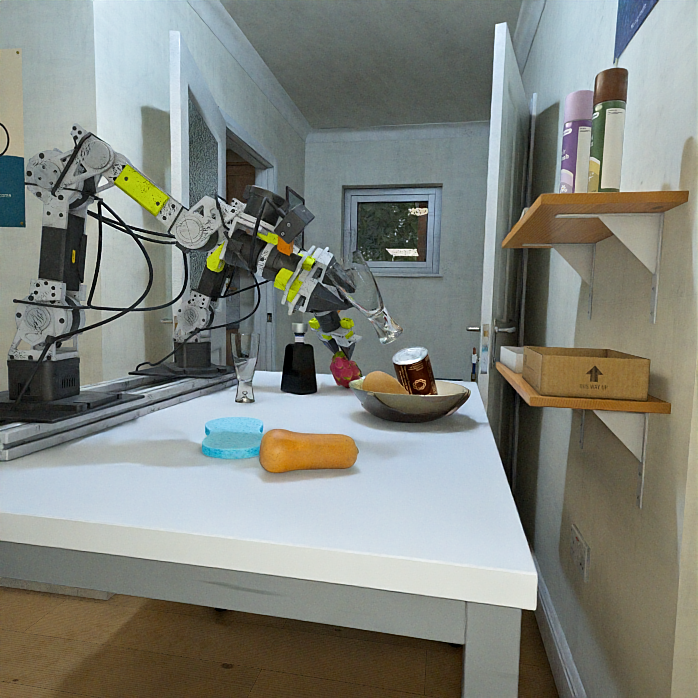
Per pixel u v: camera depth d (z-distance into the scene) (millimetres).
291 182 3794
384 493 607
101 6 1709
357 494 601
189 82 1862
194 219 813
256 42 2726
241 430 836
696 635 787
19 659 1522
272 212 832
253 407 1105
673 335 834
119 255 1843
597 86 854
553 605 1602
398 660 1546
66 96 1715
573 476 1417
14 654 1543
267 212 828
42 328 828
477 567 439
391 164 3995
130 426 910
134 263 1932
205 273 1304
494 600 438
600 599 1151
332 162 4079
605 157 847
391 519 532
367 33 2612
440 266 3988
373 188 4149
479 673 456
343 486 627
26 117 1749
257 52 2832
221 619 1727
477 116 3682
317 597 482
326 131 4020
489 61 2875
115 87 1790
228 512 541
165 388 1084
